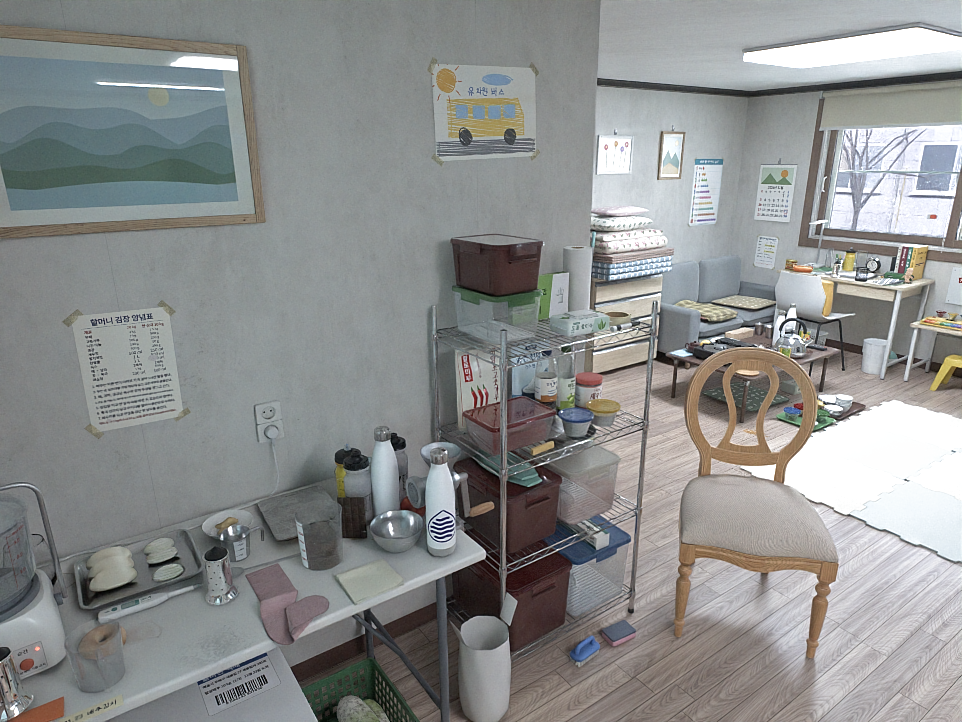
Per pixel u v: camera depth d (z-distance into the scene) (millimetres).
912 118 4888
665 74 4639
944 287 4953
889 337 4834
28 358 1462
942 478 3407
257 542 1650
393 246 1921
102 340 1537
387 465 1648
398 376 2047
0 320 1414
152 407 1641
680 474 3493
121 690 1193
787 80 5072
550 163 2182
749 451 2509
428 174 1927
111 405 1585
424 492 1592
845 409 4277
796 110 5632
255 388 1787
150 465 1677
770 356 2439
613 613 2435
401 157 1863
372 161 1815
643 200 5513
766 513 2187
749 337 4900
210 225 1593
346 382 1946
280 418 1837
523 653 2242
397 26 1758
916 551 2800
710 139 5814
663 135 5420
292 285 1773
